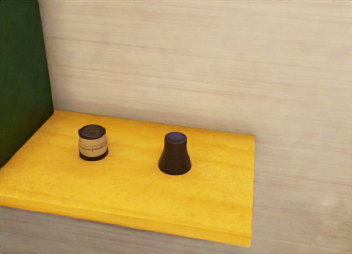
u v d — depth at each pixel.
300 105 0.628
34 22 0.599
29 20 0.584
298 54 0.588
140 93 0.671
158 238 0.840
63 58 0.665
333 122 0.632
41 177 0.544
